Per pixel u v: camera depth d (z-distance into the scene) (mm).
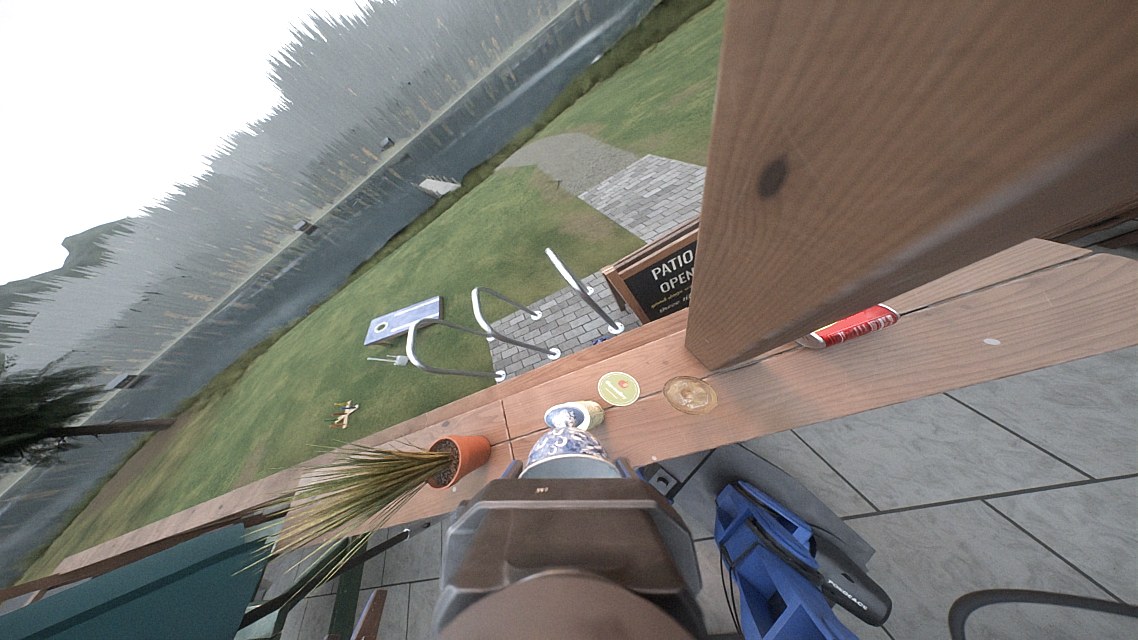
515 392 671
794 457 966
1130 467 664
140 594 578
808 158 65
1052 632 602
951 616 109
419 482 435
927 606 689
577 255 2367
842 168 60
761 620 391
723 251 130
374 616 296
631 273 910
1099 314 283
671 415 431
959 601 106
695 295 218
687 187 2158
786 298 113
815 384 365
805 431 991
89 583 623
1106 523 641
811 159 64
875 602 569
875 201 59
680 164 2395
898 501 803
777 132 67
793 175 71
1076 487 683
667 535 98
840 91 51
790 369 389
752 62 60
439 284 3549
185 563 711
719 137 83
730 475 916
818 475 912
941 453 815
